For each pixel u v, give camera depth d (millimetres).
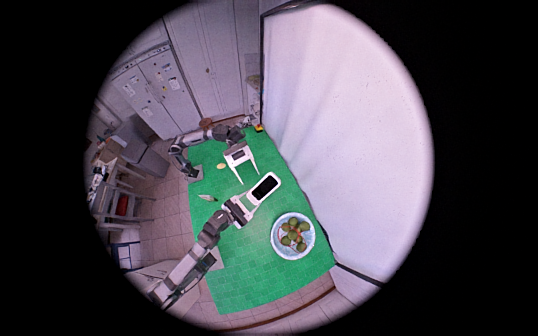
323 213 536
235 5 582
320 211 566
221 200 703
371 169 240
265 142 988
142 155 1085
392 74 99
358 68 164
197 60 1094
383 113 156
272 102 721
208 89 1573
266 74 651
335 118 316
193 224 602
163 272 510
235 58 1279
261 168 840
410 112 99
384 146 186
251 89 1546
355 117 240
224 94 1781
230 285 406
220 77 1474
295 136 621
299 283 405
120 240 835
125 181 1462
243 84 1693
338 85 241
